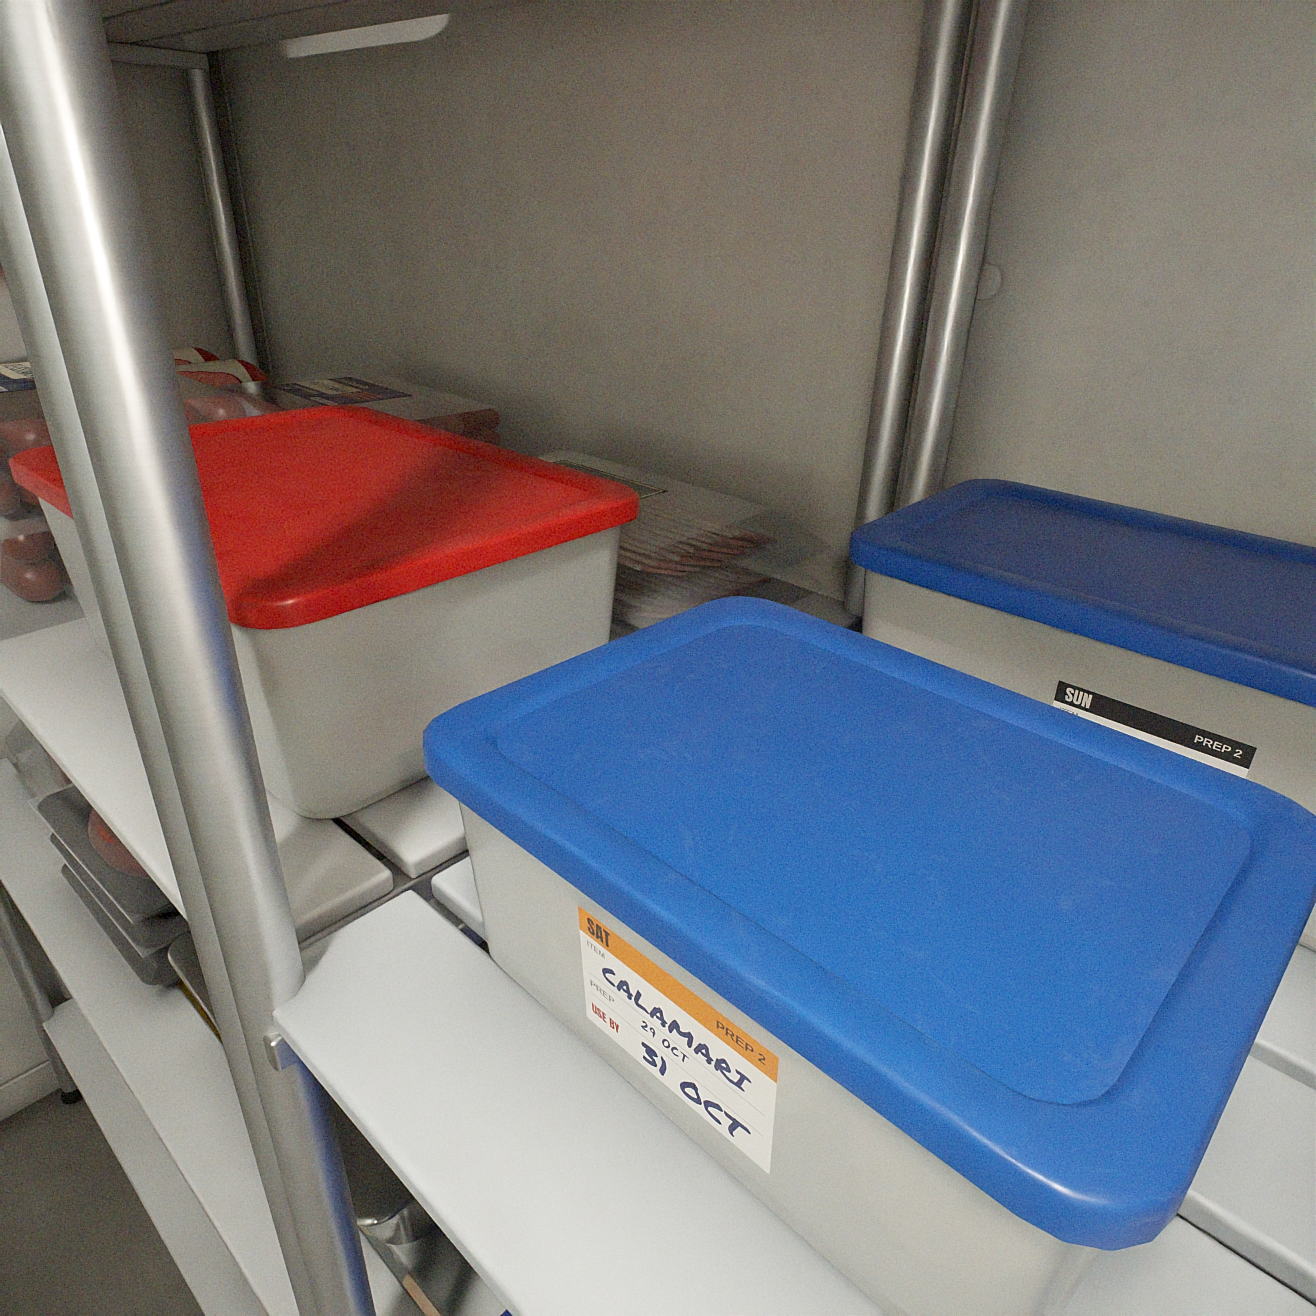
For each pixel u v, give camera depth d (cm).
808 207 60.8
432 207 87.7
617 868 23.9
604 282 75.5
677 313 71.3
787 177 61.2
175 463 23.2
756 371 68.0
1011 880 24.5
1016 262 53.0
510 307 84.6
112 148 20.1
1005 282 53.7
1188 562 41.8
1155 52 45.3
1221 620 35.9
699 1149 27.5
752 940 21.7
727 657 35.9
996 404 56.4
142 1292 111.9
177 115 106.5
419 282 92.9
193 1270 98.7
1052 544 43.4
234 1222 63.8
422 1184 26.3
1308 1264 25.1
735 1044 23.3
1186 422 49.6
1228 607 37.1
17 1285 112.2
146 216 107.6
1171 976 21.6
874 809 27.2
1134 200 48.0
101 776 43.6
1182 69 44.8
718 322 68.9
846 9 55.0
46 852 97.9
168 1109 71.3
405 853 39.3
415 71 83.1
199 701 25.8
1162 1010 20.6
